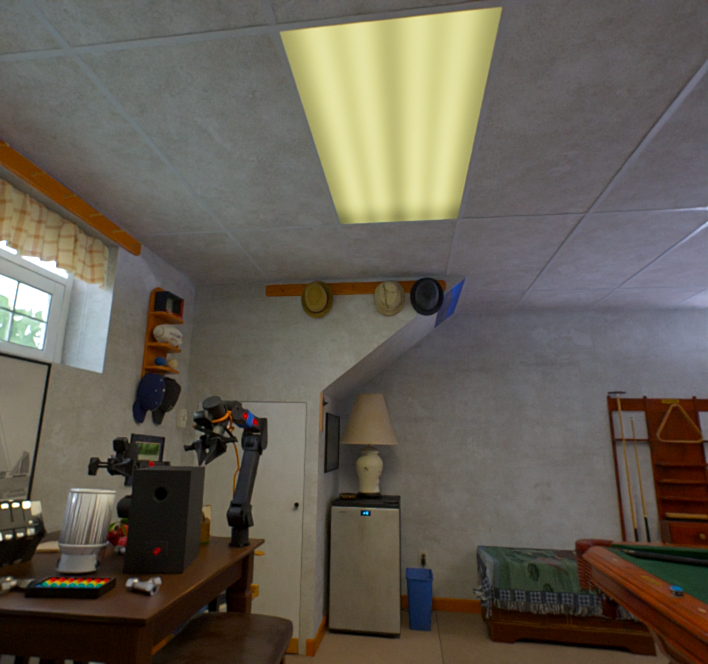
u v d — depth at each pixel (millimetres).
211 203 2249
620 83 1452
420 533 3712
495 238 2573
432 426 3884
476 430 3826
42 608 1009
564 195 2112
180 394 3173
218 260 2973
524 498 3660
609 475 3609
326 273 3170
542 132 1687
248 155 1861
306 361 3183
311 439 3060
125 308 2565
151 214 2372
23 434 1856
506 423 3804
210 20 1259
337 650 2832
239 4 1211
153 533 1296
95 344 2400
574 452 3682
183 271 3181
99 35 1314
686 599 1389
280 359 3213
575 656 2839
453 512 3712
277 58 1381
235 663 1144
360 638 3011
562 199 2147
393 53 1356
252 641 1276
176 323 2986
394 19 1246
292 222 2433
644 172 1920
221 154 1857
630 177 1958
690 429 3589
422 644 2940
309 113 1615
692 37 1289
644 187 2032
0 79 1487
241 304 3347
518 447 3750
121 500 1750
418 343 4056
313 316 3221
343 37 1305
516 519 3635
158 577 1159
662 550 2063
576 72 1412
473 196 2139
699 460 3534
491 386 3887
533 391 3830
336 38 1309
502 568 3064
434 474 3797
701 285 3251
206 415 1419
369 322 3181
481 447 3791
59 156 1889
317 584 2944
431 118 1627
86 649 1013
